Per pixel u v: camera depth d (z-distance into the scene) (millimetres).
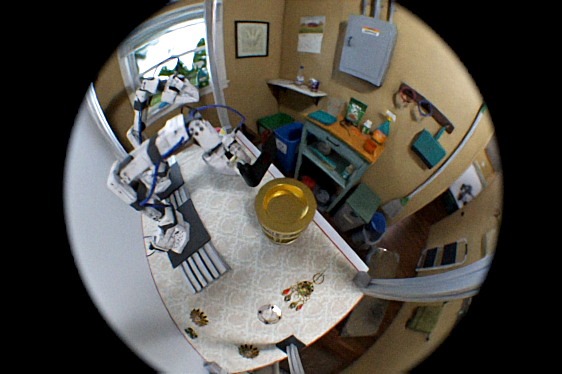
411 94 346
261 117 1467
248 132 1234
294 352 124
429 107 286
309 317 219
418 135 472
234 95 1013
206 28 118
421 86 251
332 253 318
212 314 198
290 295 254
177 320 149
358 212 910
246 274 278
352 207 934
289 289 262
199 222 295
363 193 1011
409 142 562
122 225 175
